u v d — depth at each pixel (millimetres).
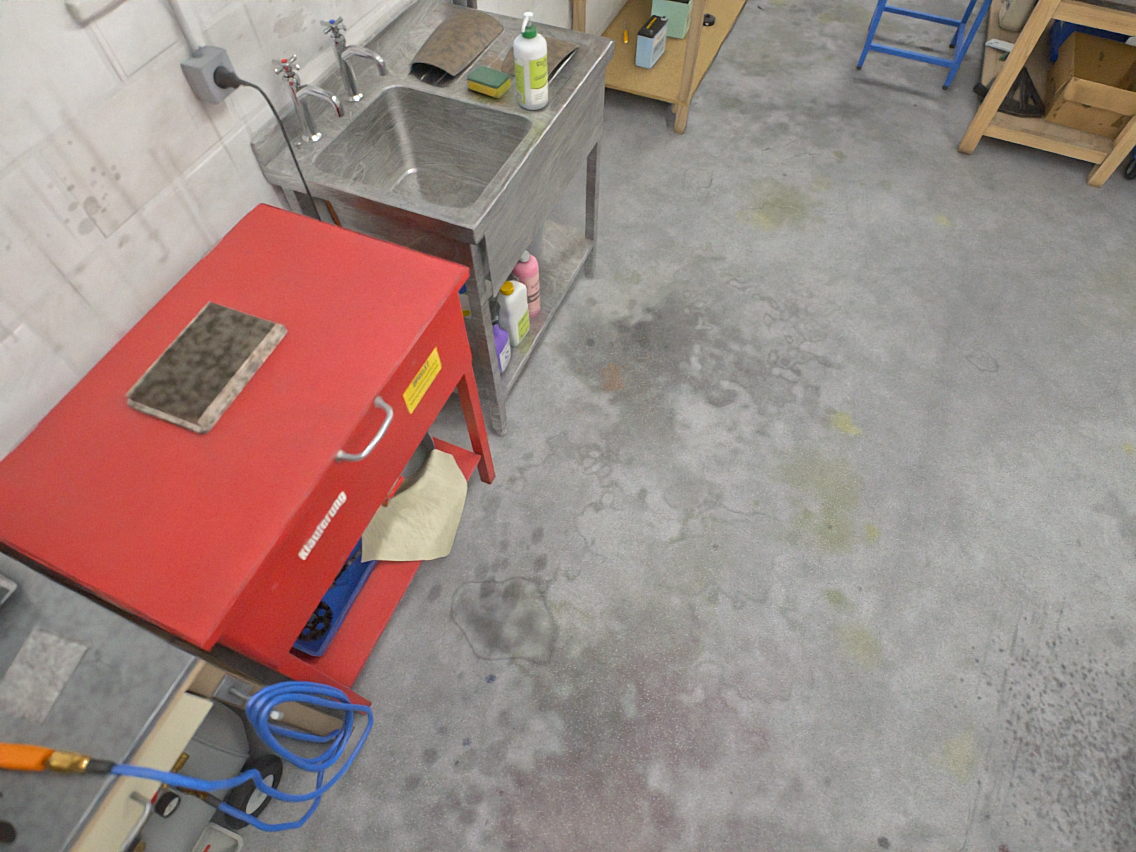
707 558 1918
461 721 1681
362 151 1638
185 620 921
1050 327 2396
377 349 1182
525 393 2230
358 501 1229
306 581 1146
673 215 2711
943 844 1533
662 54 3084
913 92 3209
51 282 1125
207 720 1369
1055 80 2844
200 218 1377
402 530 1725
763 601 1850
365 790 1595
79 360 1225
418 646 1782
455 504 1804
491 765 1627
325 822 1558
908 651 1775
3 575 960
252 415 1106
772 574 1892
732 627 1811
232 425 1095
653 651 1776
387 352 1179
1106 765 1620
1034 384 2256
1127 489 2038
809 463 2088
